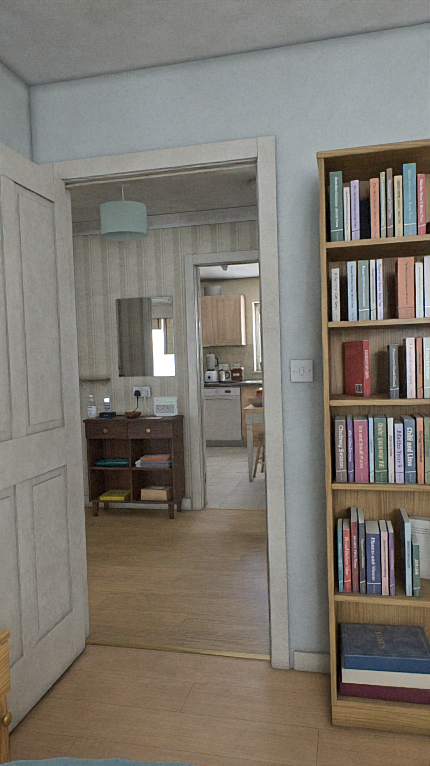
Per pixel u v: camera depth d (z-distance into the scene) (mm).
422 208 1837
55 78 2382
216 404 8072
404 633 2089
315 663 2280
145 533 4182
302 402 2251
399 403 1852
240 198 4251
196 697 2140
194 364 4709
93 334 4917
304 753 1824
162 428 4481
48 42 2117
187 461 4783
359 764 1768
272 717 2008
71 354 2443
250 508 4776
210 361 8375
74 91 2400
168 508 4534
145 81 2328
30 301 2144
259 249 2258
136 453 4699
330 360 2125
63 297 2385
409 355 1865
